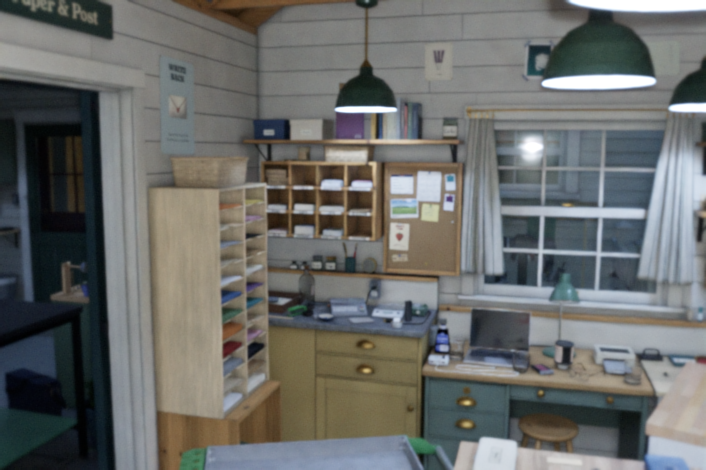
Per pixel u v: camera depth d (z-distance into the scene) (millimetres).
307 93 3784
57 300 4389
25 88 6538
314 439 3461
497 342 3391
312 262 3830
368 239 3533
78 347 3646
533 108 3445
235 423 2811
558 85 1932
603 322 3420
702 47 3208
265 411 3330
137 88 2655
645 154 5085
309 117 3798
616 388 2898
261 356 3304
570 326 3469
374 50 3649
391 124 3504
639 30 3276
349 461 2236
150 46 2757
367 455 2281
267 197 3716
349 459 2251
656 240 3358
